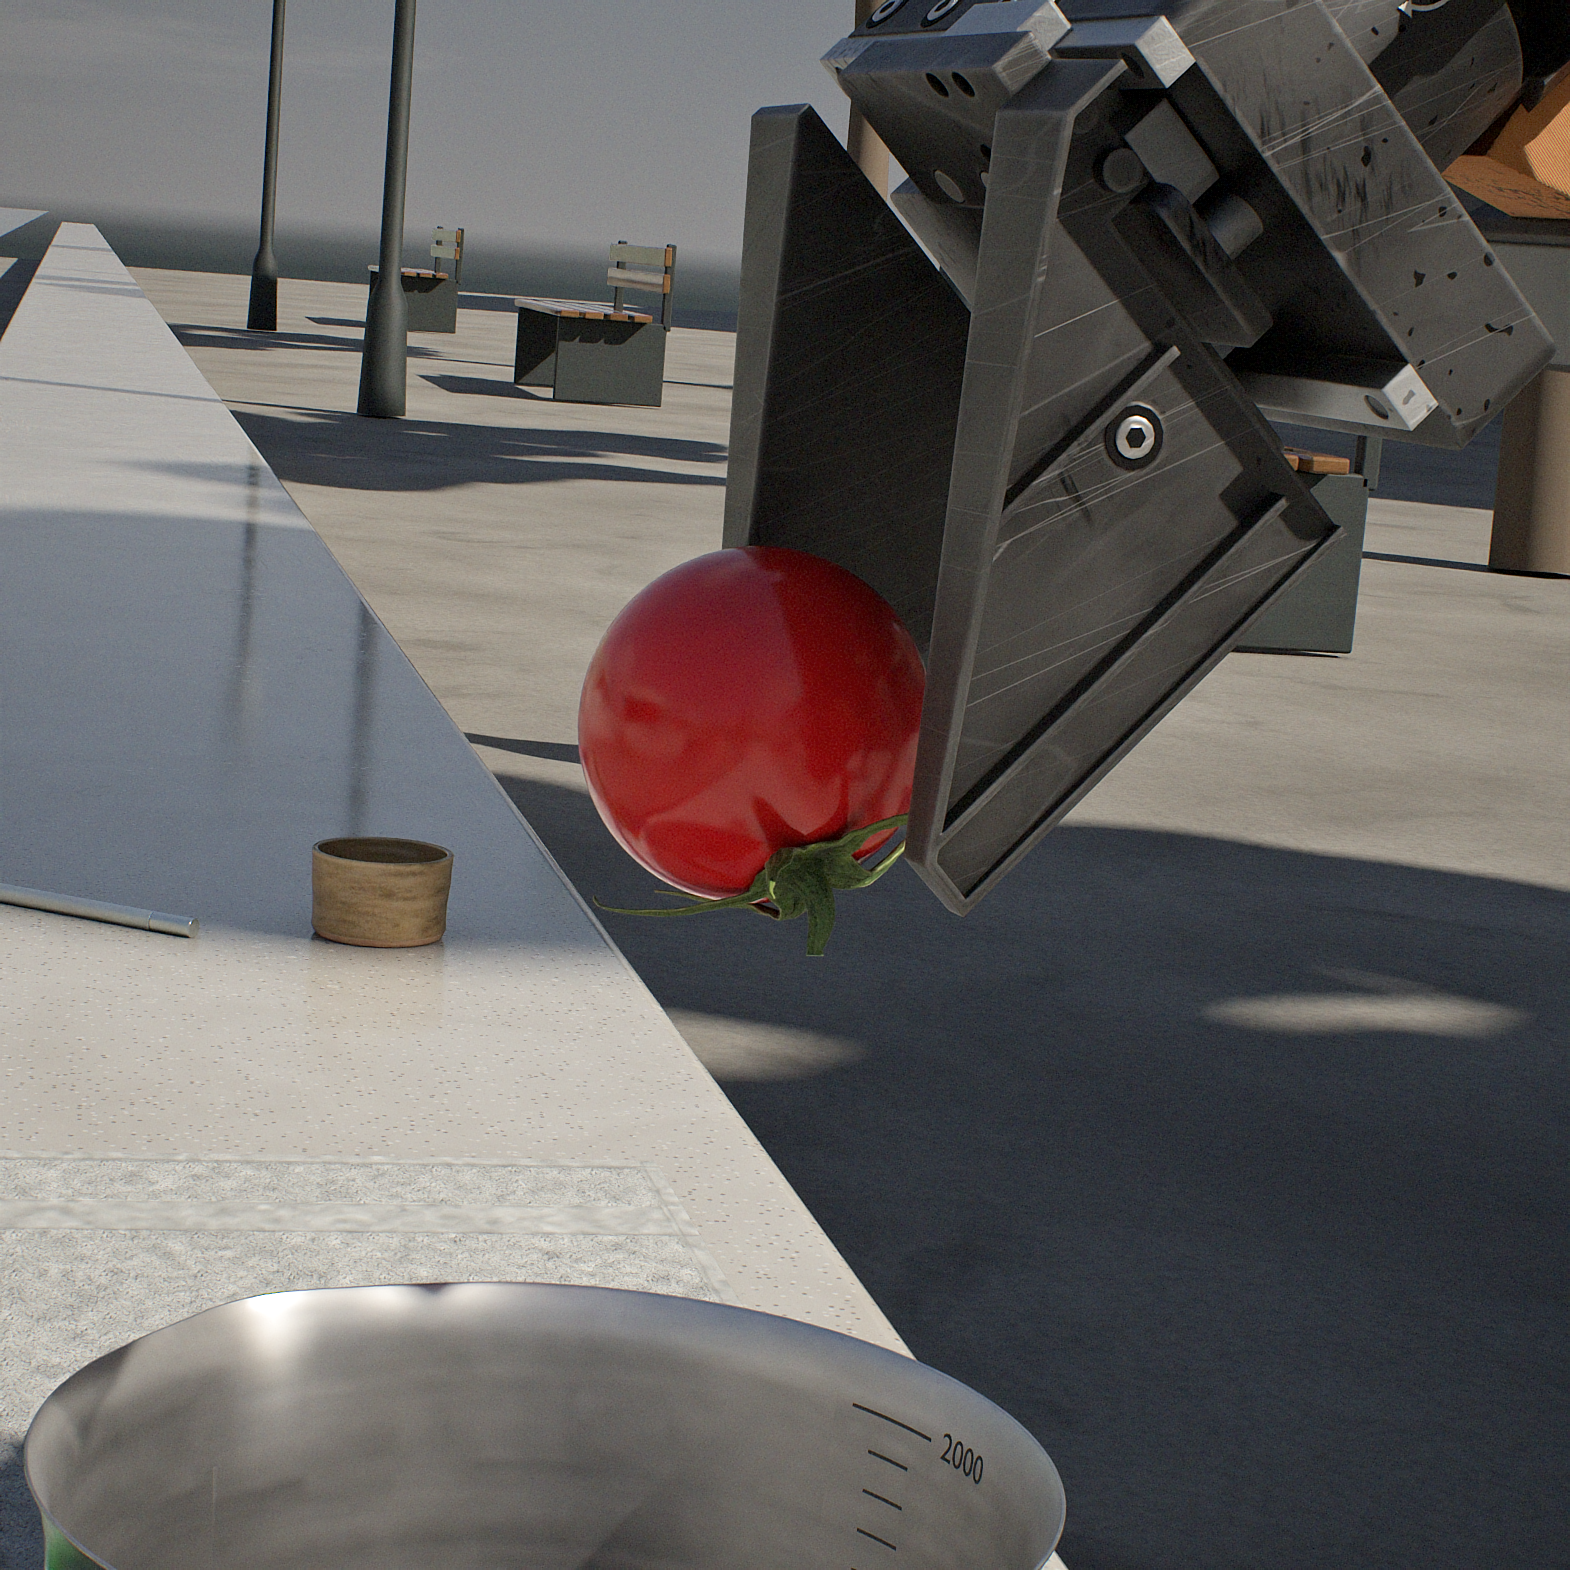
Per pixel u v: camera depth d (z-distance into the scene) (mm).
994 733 407
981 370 395
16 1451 844
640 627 430
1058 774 411
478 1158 1142
